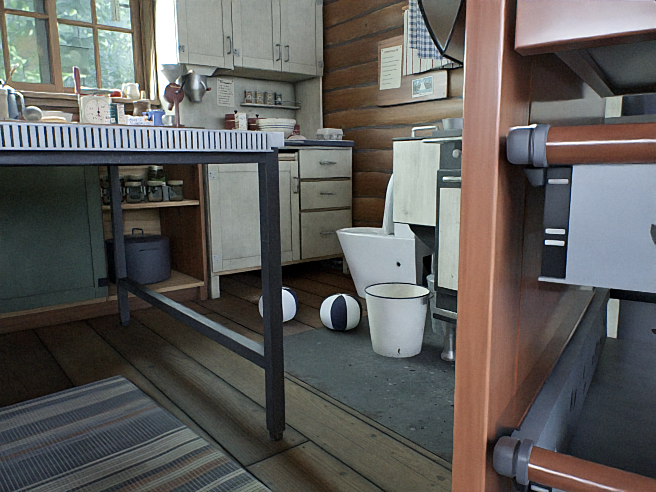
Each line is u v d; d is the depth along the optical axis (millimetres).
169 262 2722
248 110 3355
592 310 516
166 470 1172
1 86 2379
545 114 329
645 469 360
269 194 1204
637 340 615
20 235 2119
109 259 2611
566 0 222
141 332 2180
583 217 234
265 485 1128
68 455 1238
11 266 2113
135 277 2579
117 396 1546
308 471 1176
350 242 2637
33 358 1897
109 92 2667
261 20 3003
